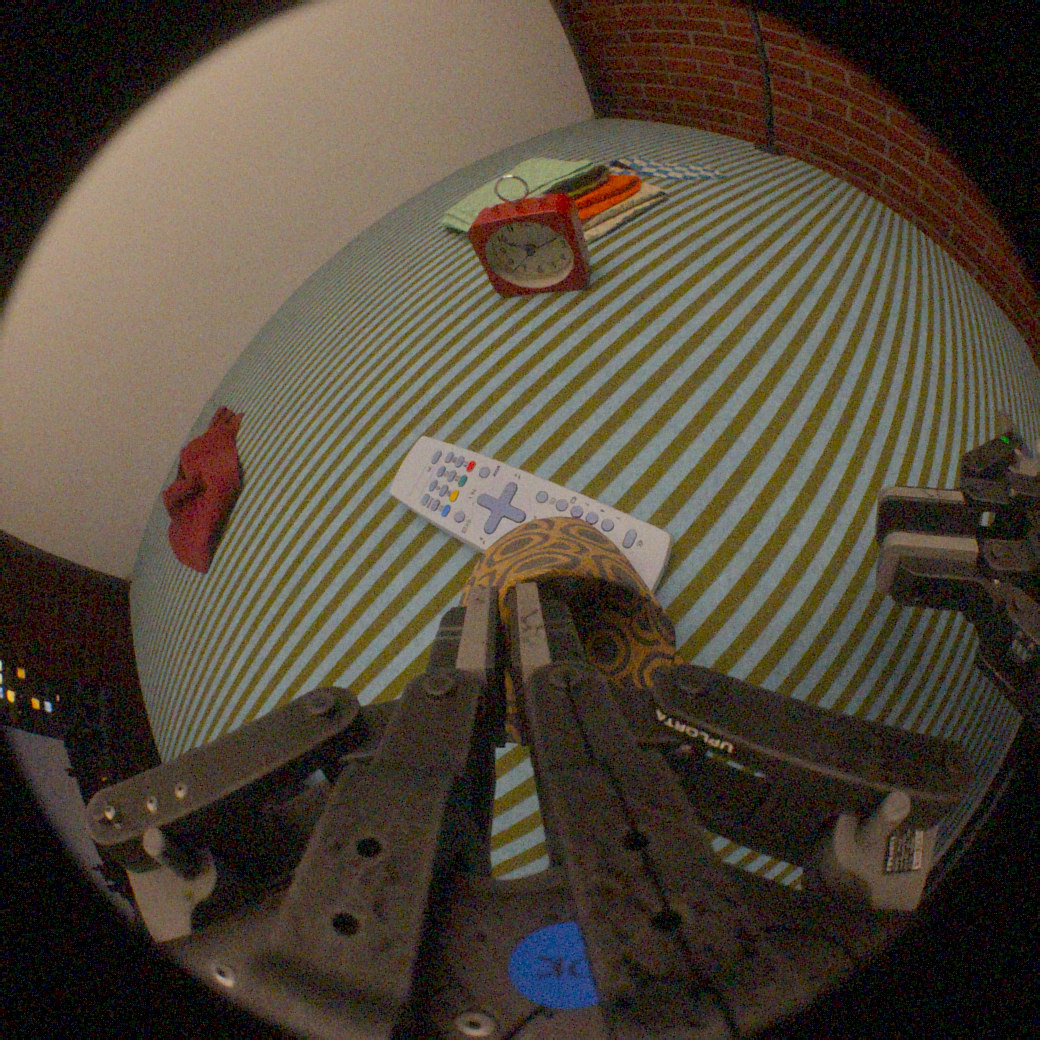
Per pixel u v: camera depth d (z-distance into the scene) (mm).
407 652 231
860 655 141
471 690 50
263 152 235
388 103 290
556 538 146
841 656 147
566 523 171
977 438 118
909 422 158
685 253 264
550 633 74
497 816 180
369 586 255
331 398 340
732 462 203
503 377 273
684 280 254
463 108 379
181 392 459
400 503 267
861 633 145
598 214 290
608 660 177
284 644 268
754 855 120
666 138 387
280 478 332
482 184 445
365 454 295
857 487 169
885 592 69
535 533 158
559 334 271
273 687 260
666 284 258
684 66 261
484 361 285
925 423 151
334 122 270
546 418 251
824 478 179
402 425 291
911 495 65
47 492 213
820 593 163
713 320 235
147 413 410
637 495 216
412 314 342
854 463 173
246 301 458
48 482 210
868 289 192
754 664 167
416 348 319
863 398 179
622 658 173
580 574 110
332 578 269
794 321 213
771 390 206
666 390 230
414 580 245
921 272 161
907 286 171
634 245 285
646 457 221
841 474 175
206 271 344
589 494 226
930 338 154
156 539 471
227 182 235
